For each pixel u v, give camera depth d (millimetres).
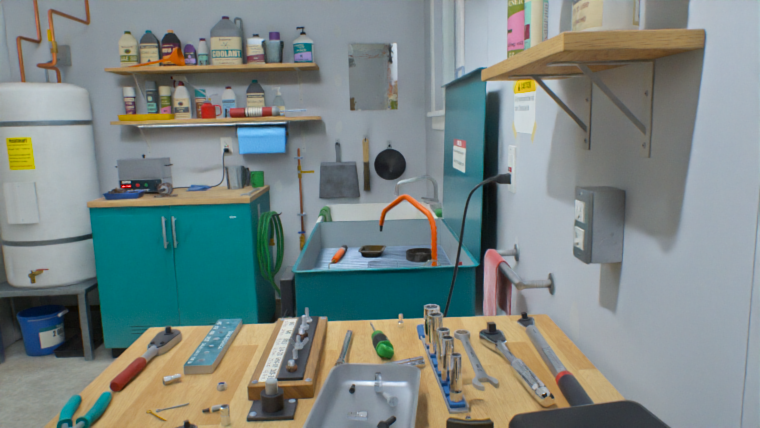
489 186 1715
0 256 3420
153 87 3468
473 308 1600
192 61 3437
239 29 3400
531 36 838
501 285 1376
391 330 1044
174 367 908
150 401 797
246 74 3542
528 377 794
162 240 3085
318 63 3543
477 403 767
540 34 834
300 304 1583
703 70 604
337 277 1573
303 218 3696
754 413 538
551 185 1125
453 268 1578
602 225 801
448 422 668
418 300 1590
